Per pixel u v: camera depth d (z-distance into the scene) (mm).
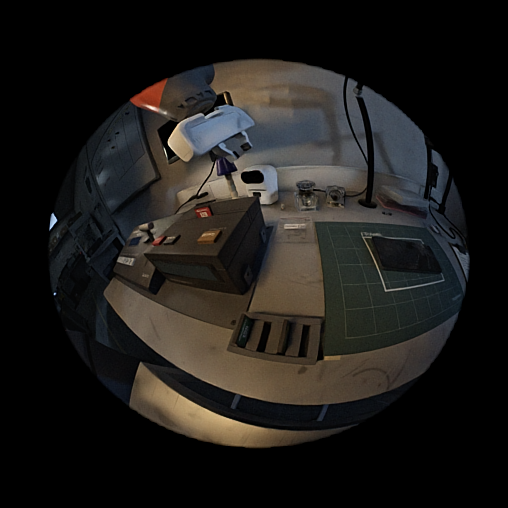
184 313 160
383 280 132
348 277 154
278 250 225
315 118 259
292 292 162
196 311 160
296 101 218
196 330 143
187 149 135
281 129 327
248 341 107
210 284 165
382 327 91
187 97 73
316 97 180
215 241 131
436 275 88
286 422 55
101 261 1007
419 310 77
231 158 204
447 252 94
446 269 78
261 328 116
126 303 193
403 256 135
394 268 130
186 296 183
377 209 267
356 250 183
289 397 68
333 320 120
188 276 163
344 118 218
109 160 400
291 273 185
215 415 58
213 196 526
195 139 132
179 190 605
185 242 147
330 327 115
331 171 353
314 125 284
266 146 392
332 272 166
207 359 112
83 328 551
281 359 89
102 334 738
